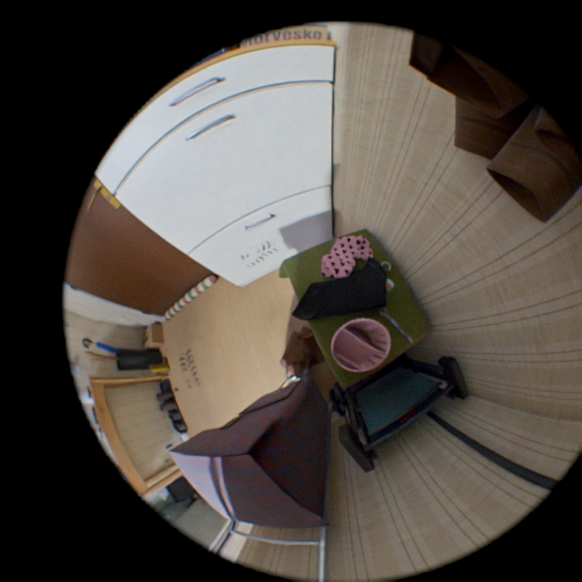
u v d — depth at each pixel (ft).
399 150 0.586
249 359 2.298
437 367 0.974
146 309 1.471
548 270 0.192
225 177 0.763
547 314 0.230
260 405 1.018
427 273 1.058
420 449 0.730
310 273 1.244
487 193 0.335
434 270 0.968
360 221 1.625
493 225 0.399
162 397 1.246
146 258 0.925
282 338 2.477
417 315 1.200
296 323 2.577
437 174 0.511
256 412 0.917
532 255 0.258
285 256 2.537
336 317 1.148
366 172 1.000
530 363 0.336
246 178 0.919
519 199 0.171
